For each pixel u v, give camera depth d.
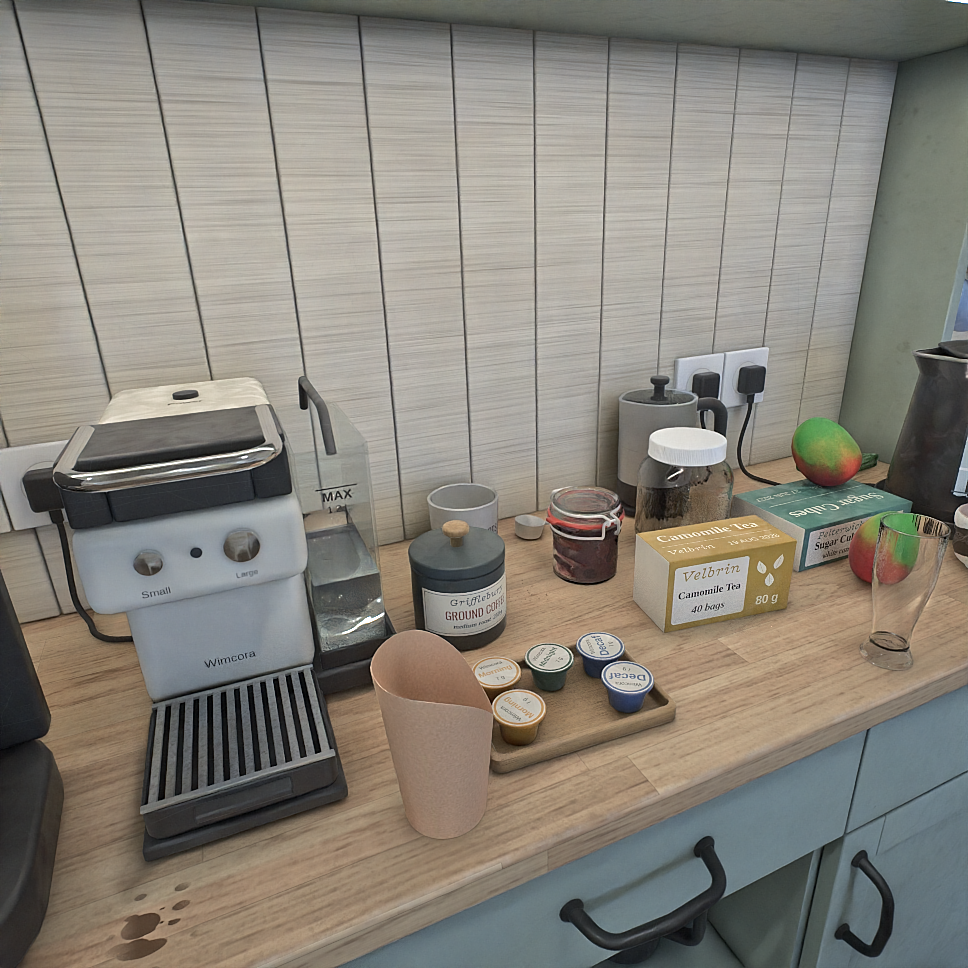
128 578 0.384
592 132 0.772
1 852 0.383
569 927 0.510
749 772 0.495
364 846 0.429
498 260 0.776
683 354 0.932
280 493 0.404
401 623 0.670
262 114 0.633
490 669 0.546
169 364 0.670
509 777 0.478
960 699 0.655
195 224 0.639
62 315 0.619
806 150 0.905
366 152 0.681
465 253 0.757
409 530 0.844
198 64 0.600
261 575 0.415
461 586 0.596
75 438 0.386
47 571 0.688
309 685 0.512
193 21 0.588
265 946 0.371
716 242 0.893
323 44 0.634
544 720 0.525
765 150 0.878
